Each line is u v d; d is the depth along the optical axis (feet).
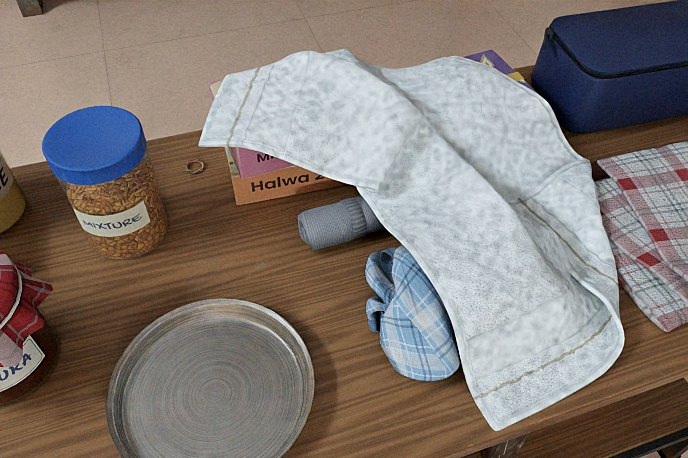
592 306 1.879
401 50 5.947
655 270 1.935
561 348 1.768
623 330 1.862
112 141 1.724
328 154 2.004
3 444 1.588
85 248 2.008
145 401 1.672
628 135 2.447
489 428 1.653
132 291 1.905
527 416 1.670
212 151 2.321
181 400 1.677
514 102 2.212
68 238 2.033
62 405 1.661
